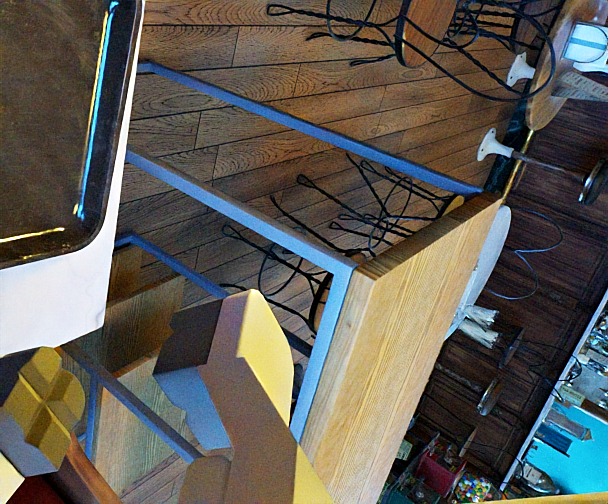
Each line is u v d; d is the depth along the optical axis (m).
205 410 0.094
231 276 2.578
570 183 4.508
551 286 4.751
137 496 2.794
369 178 3.196
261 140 2.314
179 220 2.149
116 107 0.645
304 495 0.064
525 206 4.737
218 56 1.937
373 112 2.906
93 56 0.626
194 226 2.231
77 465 0.956
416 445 6.031
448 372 4.996
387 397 1.153
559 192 4.569
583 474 7.458
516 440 5.172
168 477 2.946
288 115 1.436
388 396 1.156
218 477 0.068
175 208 2.104
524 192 4.733
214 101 2.016
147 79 1.757
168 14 1.711
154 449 1.682
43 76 0.593
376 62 2.719
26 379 0.114
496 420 5.268
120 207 1.900
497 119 4.416
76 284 0.755
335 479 1.126
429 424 5.259
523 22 2.485
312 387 0.946
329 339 0.900
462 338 5.319
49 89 0.604
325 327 0.900
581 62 1.957
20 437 0.109
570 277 4.636
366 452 1.220
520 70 4.155
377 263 0.865
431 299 1.084
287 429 0.069
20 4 0.544
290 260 2.923
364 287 0.837
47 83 0.599
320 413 0.948
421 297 1.029
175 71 1.656
